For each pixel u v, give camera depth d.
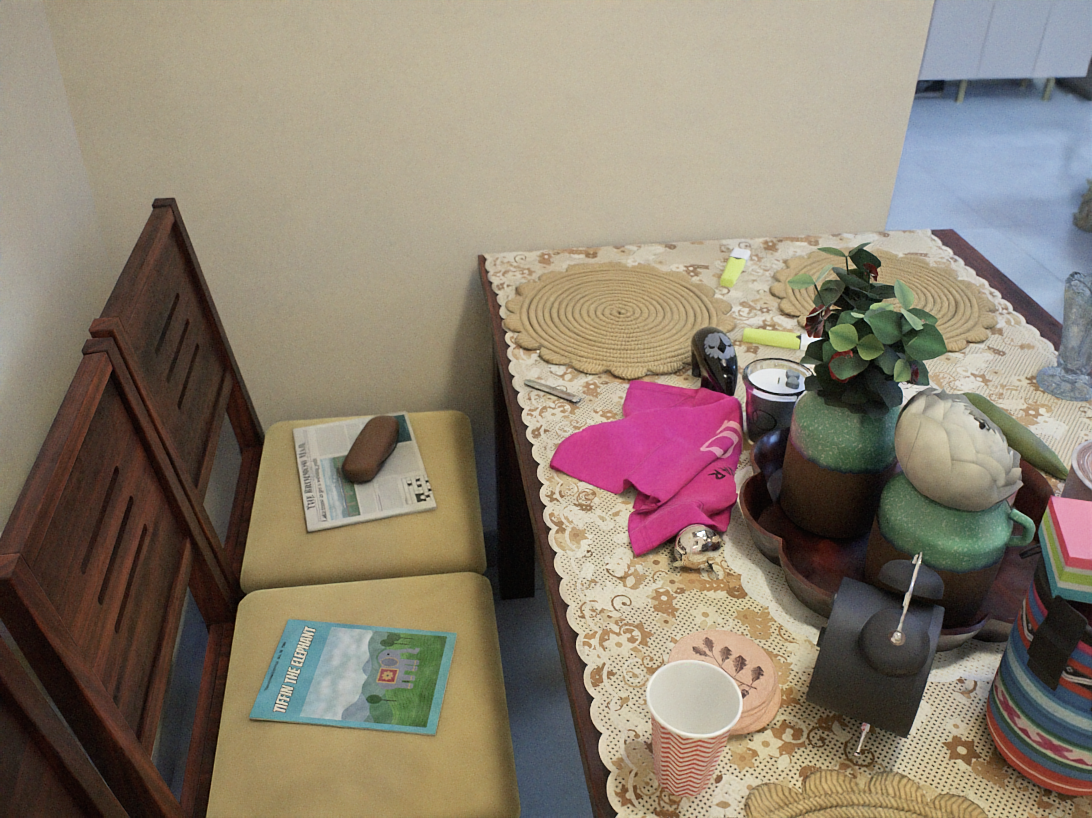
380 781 1.146
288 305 1.708
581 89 1.567
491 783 1.157
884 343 0.898
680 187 1.692
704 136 1.645
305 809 1.123
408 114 1.548
